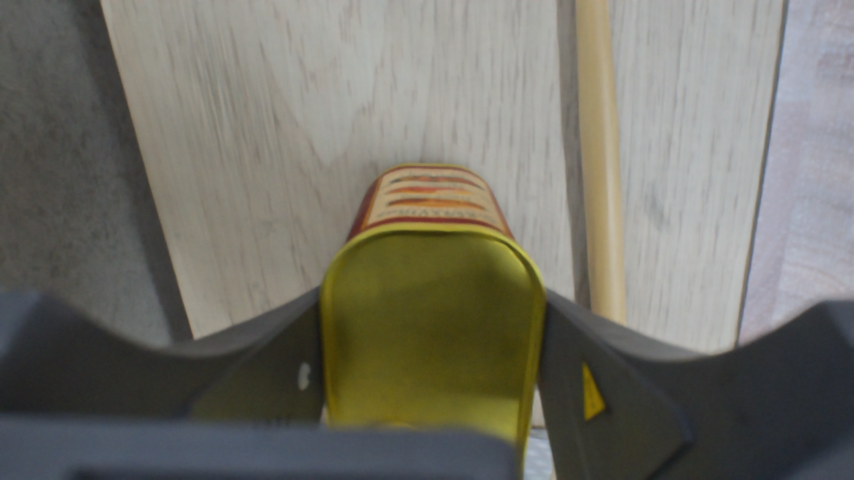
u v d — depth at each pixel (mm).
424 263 123
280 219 204
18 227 214
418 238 121
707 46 183
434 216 131
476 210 140
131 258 293
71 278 243
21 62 221
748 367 51
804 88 187
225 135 191
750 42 182
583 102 180
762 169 199
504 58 183
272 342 94
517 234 208
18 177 216
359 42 180
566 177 199
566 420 113
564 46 182
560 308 118
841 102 189
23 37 223
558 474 121
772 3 178
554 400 123
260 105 188
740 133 194
